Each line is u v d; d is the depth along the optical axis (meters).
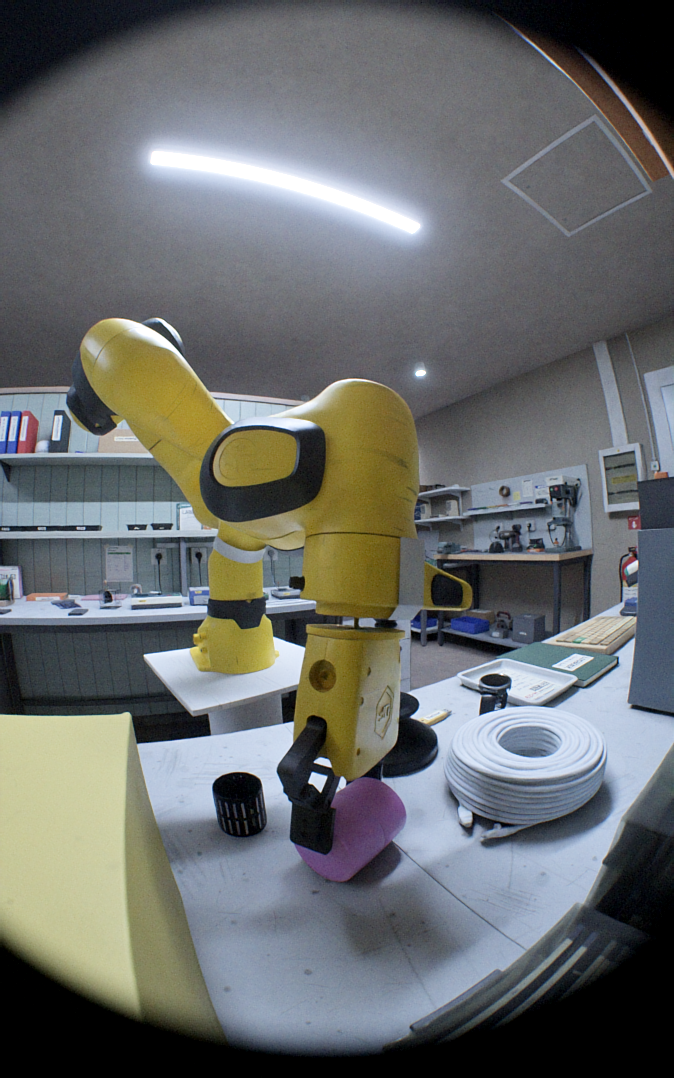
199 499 0.710
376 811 0.226
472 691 0.558
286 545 0.353
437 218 1.314
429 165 1.006
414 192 1.166
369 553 0.242
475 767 0.266
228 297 1.920
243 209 1.250
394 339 2.514
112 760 0.124
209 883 0.189
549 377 2.711
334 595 0.240
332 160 1.008
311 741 0.202
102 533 1.566
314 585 0.252
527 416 2.968
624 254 1.246
